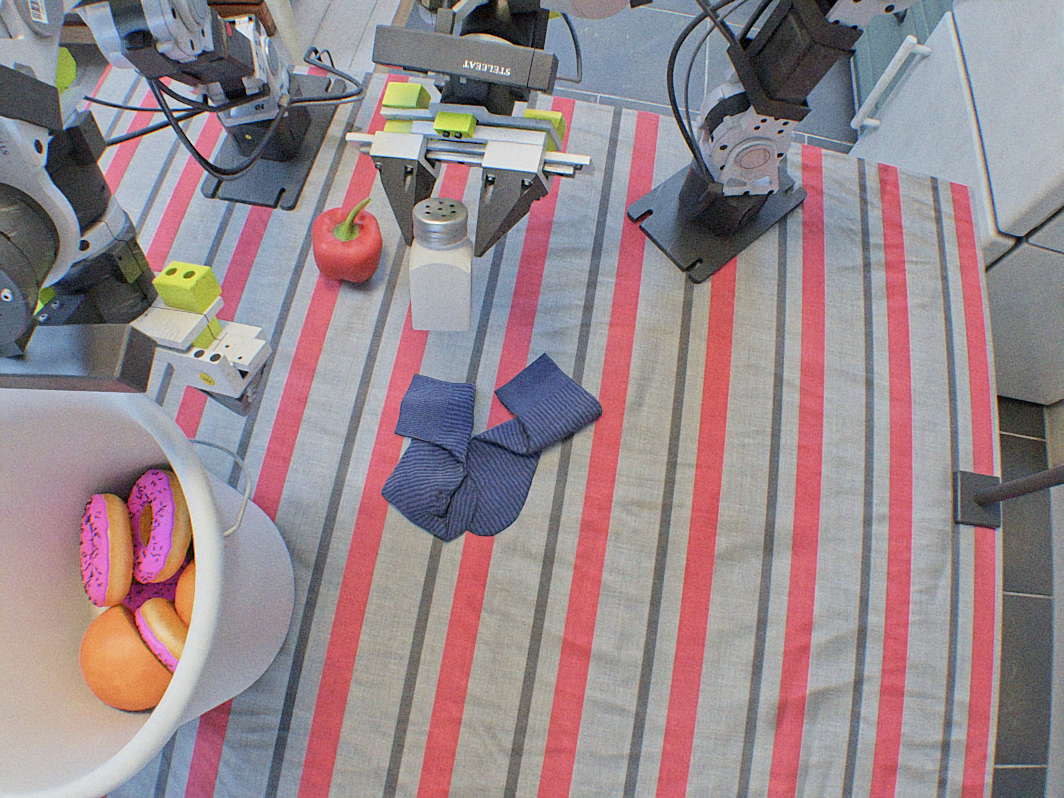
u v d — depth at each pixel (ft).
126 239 1.078
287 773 1.878
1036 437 4.867
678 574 2.131
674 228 2.505
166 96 2.666
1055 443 4.785
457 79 1.456
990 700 2.024
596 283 2.451
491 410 2.278
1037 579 4.492
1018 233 2.955
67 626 1.813
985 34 3.150
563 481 2.212
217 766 1.869
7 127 0.752
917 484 2.262
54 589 1.799
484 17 1.519
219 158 2.525
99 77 5.596
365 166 2.574
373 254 2.246
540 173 1.501
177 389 2.248
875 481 2.259
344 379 2.289
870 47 5.168
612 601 2.096
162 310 1.192
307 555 2.095
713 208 2.406
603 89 5.714
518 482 2.181
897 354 2.422
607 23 5.994
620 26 5.989
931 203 2.665
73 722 1.507
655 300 2.441
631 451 2.255
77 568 1.909
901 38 4.581
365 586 2.074
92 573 1.673
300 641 2.009
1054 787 3.991
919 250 2.581
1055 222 2.807
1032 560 4.538
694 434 2.284
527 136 1.483
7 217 0.791
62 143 0.916
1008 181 2.918
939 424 2.340
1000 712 4.171
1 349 0.851
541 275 2.451
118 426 1.559
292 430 2.223
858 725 1.993
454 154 1.585
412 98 1.558
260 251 2.434
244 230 2.461
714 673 2.035
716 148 2.073
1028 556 4.547
